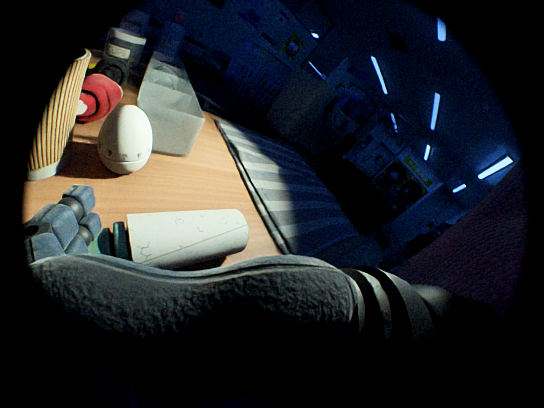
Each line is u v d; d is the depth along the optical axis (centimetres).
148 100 26.2
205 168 24.9
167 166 20.2
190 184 21.0
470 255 9.1
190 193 20.1
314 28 264.5
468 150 192.4
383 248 359.0
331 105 57.7
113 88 14.7
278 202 30.3
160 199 16.8
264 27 179.0
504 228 7.6
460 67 94.8
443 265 11.4
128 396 33.1
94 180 12.3
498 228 8.1
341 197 58.2
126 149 12.4
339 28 207.3
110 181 13.5
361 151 617.4
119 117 10.8
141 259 9.1
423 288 5.5
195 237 12.2
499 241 7.2
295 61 247.9
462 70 95.5
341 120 69.2
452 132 203.9
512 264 5.3
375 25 141.8
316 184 46.9
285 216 28.9
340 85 365.7
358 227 54.8
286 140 65.9
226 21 153.6
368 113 149.3
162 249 10.2
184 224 11.9
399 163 521.6
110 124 10.6
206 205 20.7
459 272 9.1
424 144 362.9
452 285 8.9
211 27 153.4
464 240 10.9
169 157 21.3
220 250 14.3
